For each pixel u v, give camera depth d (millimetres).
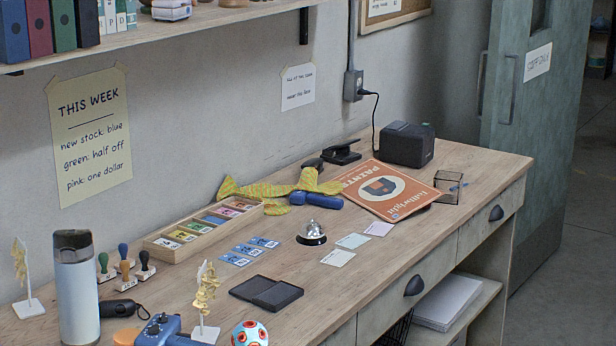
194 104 2273
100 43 1604
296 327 1775
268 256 2097
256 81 2498
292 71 2653
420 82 3512
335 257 2096
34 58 1491
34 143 1831
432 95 3648
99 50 1620
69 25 1531
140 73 2069
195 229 2178
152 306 1849
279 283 1932
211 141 2370
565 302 3741
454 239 2389
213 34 2281
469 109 4070
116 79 2002
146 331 1673
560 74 3679
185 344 1643
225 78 2366
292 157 2761
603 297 3792
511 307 3689
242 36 2394
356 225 2290
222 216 2255
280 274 2005
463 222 2381
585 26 3839
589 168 5454
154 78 2116
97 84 1953
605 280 3951
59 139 1888
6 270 1837
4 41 1419
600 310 3678
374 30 3036
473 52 3961
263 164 2622
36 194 1865
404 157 2738
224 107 2390
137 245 2145
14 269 1811
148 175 2171
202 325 1719
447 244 2348
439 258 2317
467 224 2459
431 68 3580
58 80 1850
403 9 3213
